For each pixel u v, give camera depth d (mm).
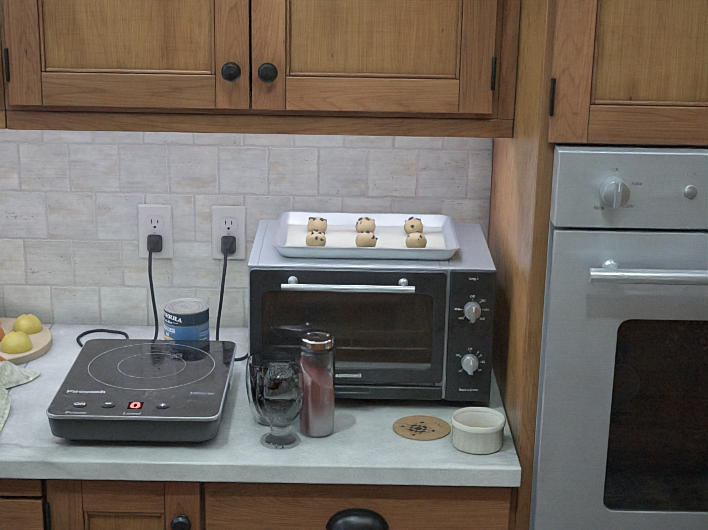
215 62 2191
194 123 2240
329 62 2198
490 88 2201
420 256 2244
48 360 2475
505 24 2188
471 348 2242
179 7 2171
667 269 1913
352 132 2244
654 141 1928
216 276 2638
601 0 1870
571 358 2004
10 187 2583
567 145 1943
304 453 2101
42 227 2608
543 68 1916
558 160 1911
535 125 1985
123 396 2157
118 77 2197
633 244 1948
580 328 1989
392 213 2459
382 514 2116
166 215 2594
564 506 2080
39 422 2200
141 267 2633
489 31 2172
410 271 2202
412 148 2557
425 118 2237
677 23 1885
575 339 1994
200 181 2578
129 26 2181
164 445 2121
